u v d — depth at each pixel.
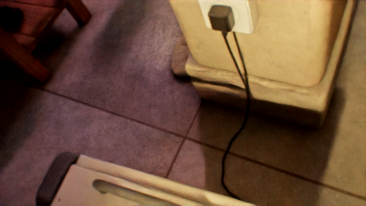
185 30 0.657
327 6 0.466
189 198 0.433
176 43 0.994
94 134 0.943
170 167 0.817
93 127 0.957
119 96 0.988
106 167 0.497
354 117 0.739
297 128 0.767
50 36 1.251
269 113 0.777
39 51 1.224
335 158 0.707
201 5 0.510
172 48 1.024
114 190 0.413
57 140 0.973
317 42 0.526
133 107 0.950
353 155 0.698
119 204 0.451
